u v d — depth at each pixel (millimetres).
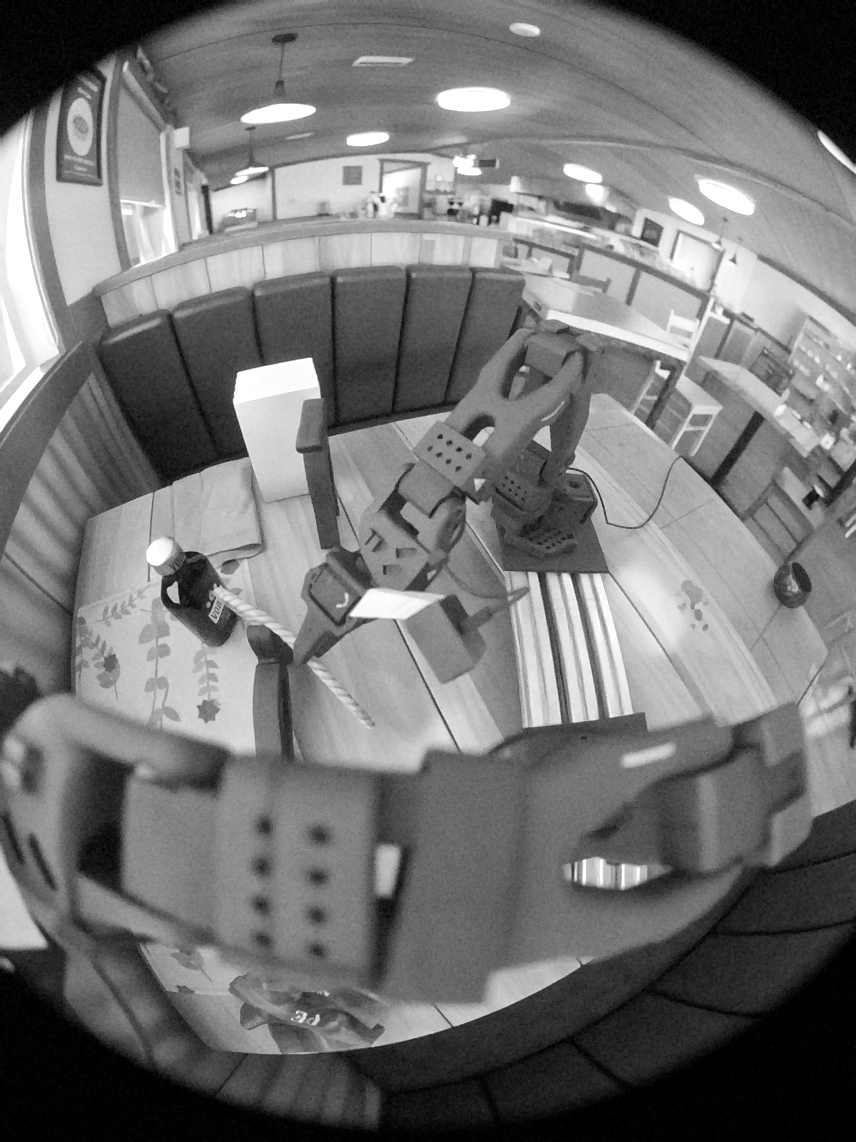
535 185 4952
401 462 539
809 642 370
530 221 3864
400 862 70
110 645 330
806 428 1124
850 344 1790
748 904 234
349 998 125
